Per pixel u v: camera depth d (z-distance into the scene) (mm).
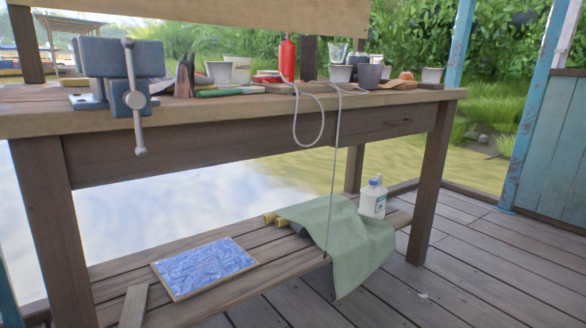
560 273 1577
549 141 1959
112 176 647
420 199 1493
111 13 968
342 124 986
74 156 598
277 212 1497
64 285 627
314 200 1639
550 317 1298
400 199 2366
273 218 1480
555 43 1858
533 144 2027
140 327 879
